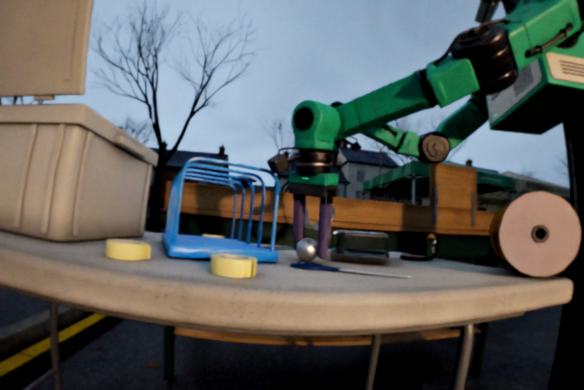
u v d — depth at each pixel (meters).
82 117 0.329
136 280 0.223
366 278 0.340
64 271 0.210
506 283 0.296
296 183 0.479
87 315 1.515
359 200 1.226
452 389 0.375
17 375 0.702
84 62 0.309
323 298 0.245
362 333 0.296
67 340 1.087
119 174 0.464
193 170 0.493
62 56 0.300
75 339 1.137
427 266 0.488
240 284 0.254
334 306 0.243
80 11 0.286
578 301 0.395
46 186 0.313
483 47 0.292
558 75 0.341
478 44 0.294
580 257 0.411
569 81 0.336
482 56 0.301
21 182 0.305
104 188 0.417
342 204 1.215
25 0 0.268
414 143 0.692
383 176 6.702
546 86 0.357
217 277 0.273
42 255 0.220
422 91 0.373
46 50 0.295
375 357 0.698
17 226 0.297
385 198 8.107
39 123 0.322
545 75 0.350
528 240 0.335
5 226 0.297
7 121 0.311
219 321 0.227
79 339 1.159
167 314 0.221
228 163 0.412
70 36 0.293
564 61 0.340
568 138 0.463
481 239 1.315
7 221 0.299
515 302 0.275
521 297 0.277
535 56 0.295
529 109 0.445
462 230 1.270
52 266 0.209
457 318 0.261
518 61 0.300
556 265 0.305
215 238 0.595
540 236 0.341
